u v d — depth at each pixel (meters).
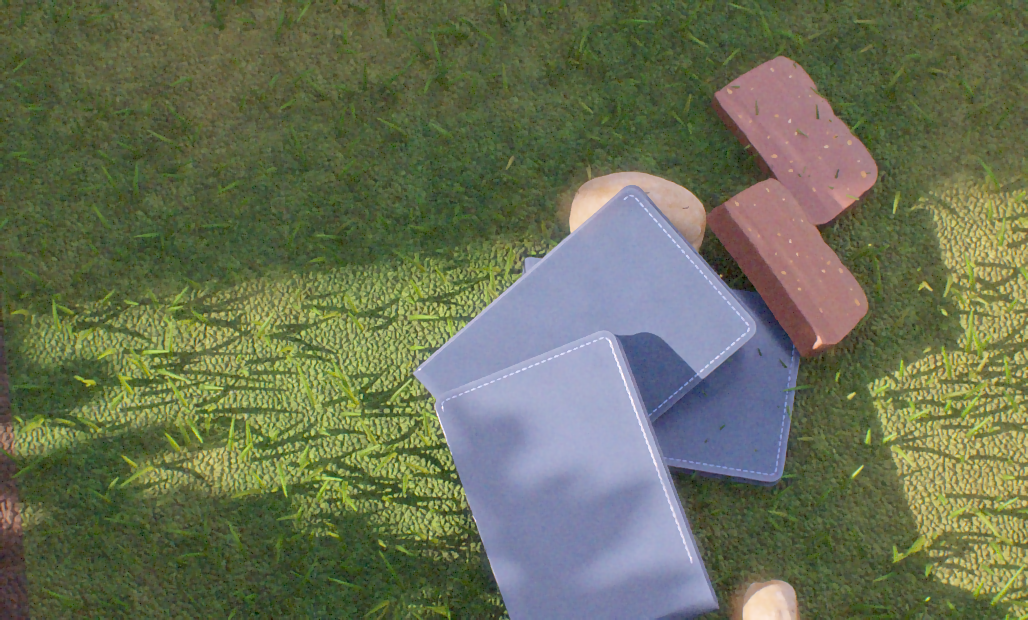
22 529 1.724
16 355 1.753
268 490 1.729
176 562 1.718
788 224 1.727
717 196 1.775
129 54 1.805
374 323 1.756
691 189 1.777
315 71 1.801
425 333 1.754
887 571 1.711
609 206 1.666
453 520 1.722
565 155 1.784
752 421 1.717
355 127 1.790
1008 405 1.737
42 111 1.786
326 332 1.755
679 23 1.806
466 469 1.669
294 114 1.793
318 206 1.777
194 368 1.750
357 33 1.807
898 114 1.788
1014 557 1.712
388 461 1.733
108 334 1.756
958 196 1.773
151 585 1.714
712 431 1.716
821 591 1.708
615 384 1.657
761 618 1.620
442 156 1.784
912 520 1.719
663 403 1.686
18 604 1.712
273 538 1.721
